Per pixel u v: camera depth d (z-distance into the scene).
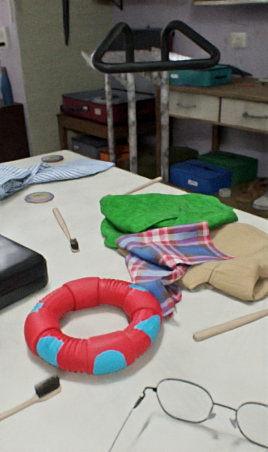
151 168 2.785
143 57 1.874
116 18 3.438
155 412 0.398
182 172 2.620
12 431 0.384
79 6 3.281
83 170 0.989
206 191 2.526
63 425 0.388
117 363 0.428
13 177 0.883
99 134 3.036
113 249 0.682
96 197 0.886
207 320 0.516
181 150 3.001
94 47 3.461
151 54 2.010
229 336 0.489
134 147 1.551
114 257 0.659
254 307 0.536
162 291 0.519
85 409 0.404
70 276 0.614
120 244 0.652
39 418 0.396
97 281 0.533
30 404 0.410
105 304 0.551
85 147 3.305
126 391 0.422
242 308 0.535
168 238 0.661
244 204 2.398
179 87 2.372
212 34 2.800
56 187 0.946
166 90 1.489
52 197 0.881
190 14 2.886
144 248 0.631
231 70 2.410
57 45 3.265
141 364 0.454
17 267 0.547
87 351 0.426
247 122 2.122
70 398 0.416
